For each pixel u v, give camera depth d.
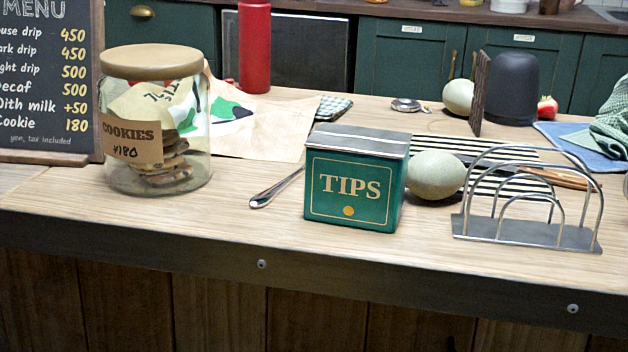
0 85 0.746
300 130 0.889
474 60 2.208
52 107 0.748
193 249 0.625
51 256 0.730
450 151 0.858
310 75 2.376
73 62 0.733
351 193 0.626
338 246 0.607
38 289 0.754
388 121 0.969
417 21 2.231
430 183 0.678
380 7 2.221
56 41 0.729
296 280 0.617
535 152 0.870
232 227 0.632
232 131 0.863
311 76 2.377
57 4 0.718
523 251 0.614
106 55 0.662
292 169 0.777
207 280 0.704
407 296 0.600
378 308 0.670
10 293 0.766
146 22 2.425
